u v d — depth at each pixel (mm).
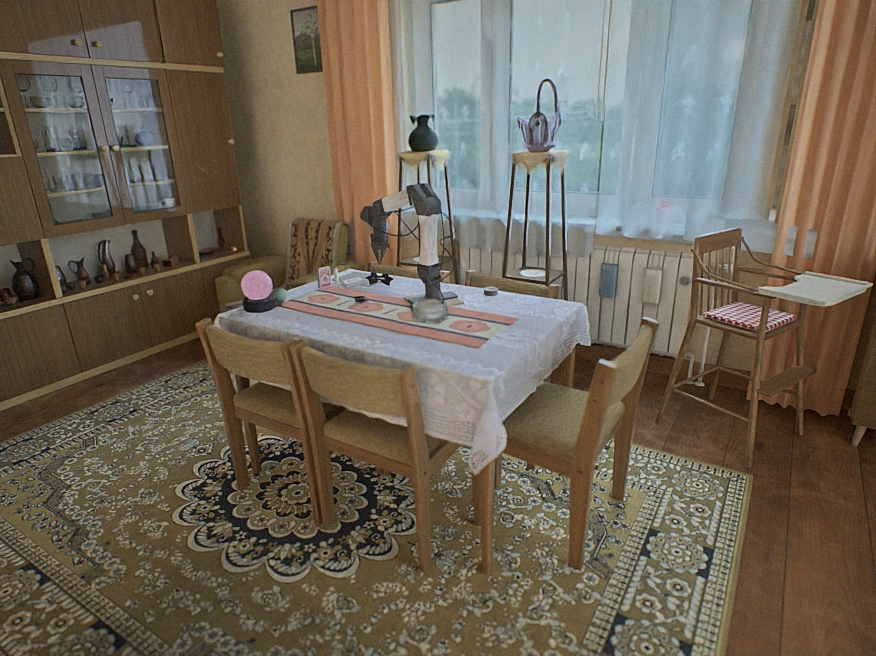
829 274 2543
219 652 1622
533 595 1782
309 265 4032
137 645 1652
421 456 1731
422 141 3277
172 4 3516
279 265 4122
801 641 1607
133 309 3631
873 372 2355
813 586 1791
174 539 2073
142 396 3192
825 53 2352
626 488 2279
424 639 1643
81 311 3361
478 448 1611
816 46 2329
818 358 2708
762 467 2397
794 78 2551
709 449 2536
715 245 2519
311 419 1923
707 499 2200
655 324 1913
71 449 2681
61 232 3198
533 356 1825
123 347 3616
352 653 1606
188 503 2270
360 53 3545
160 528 2133
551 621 1689
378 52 3499
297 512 2198
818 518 2088
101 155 3312
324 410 2073
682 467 2403
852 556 1906
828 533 2013
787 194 2543
